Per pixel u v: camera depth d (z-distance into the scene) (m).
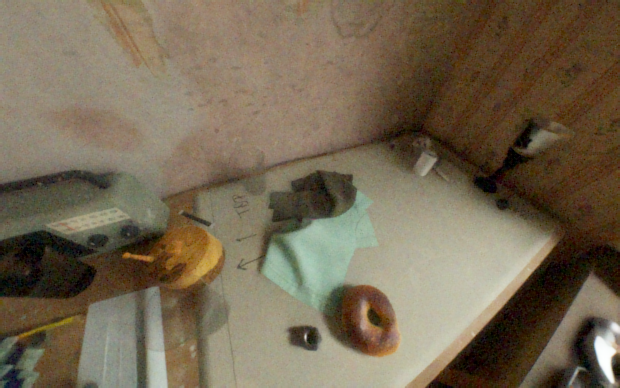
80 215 0.248
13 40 0.193
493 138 0.542
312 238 0.338
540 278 0.465
